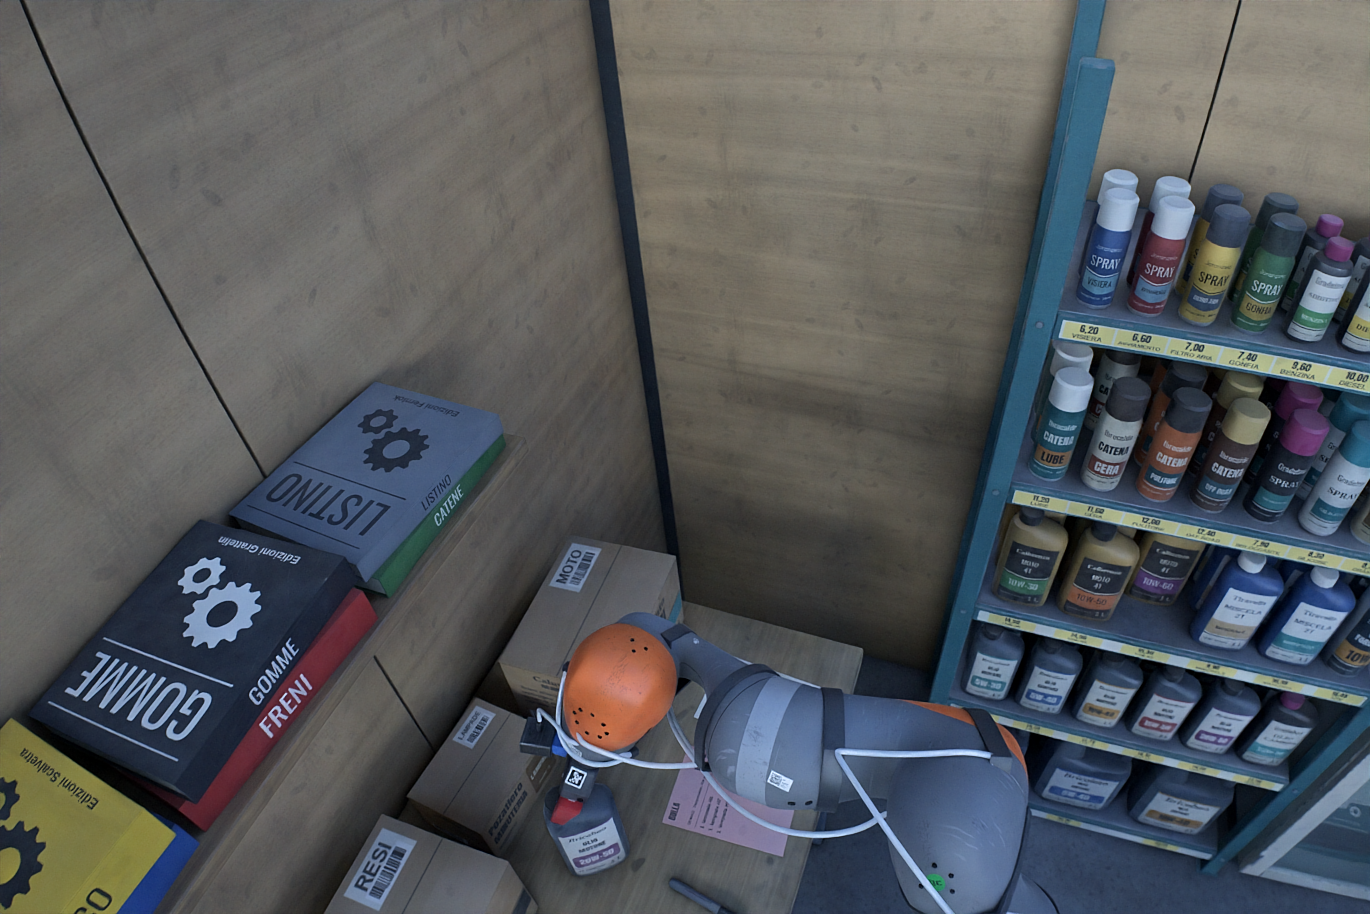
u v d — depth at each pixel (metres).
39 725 0.739
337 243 1.011
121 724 0.693
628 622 0.971
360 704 1.240
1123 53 1.195
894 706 0.855
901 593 2.264
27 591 0.709
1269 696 1.595
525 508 1.616
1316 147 1.169
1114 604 1.487
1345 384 1.010
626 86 1.538
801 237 1.627
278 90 0.869
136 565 0.824
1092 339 1.114
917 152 1.428
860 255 1.607
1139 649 1.493
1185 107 1.211
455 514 0.990
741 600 2.567
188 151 0.782
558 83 1.412
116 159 0.711
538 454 1.622
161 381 0.813
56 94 0.639
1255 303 1.017
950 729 0.811
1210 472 1.224
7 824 0.611
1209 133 1.222
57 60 0.631
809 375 1.858
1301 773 1.566
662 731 1.465
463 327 1.303
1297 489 1.271
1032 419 1.461
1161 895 1.930
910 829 0.727
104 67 0.675
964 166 1.414
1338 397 1.205
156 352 0.800
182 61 0.749
